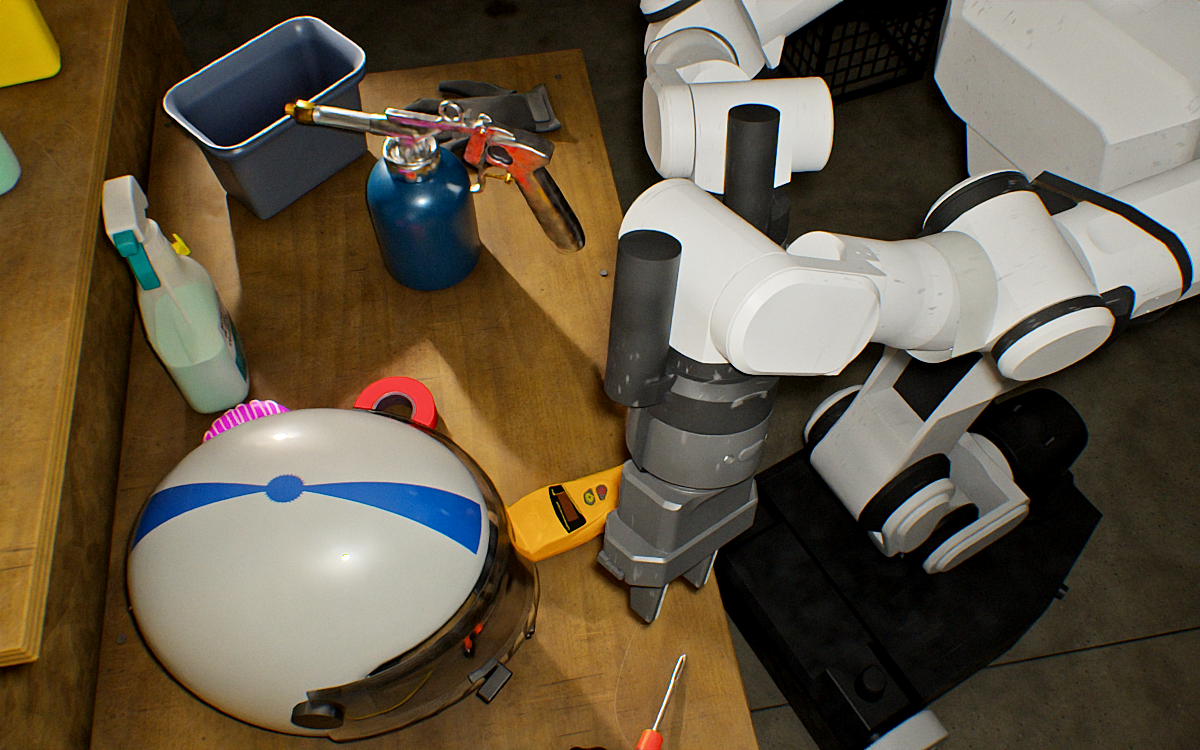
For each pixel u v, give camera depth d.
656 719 0.892
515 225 1.220
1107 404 2.132
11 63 0.676
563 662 0.921
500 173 1.270
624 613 0.947
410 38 2.821
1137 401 2.136
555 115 1.328
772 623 1.673
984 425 1.703
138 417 1.072
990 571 1.745
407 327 1.136
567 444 1.049
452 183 1.073
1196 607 1.883
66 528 0.914
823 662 1.636
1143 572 1.922
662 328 0.558
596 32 2.830
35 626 0.489
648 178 2.512
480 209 1.236
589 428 1.060
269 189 1.195
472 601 0.954
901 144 2.572
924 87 2.691
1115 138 0.804
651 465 0.623
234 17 2.878
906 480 1.300
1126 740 1.750
